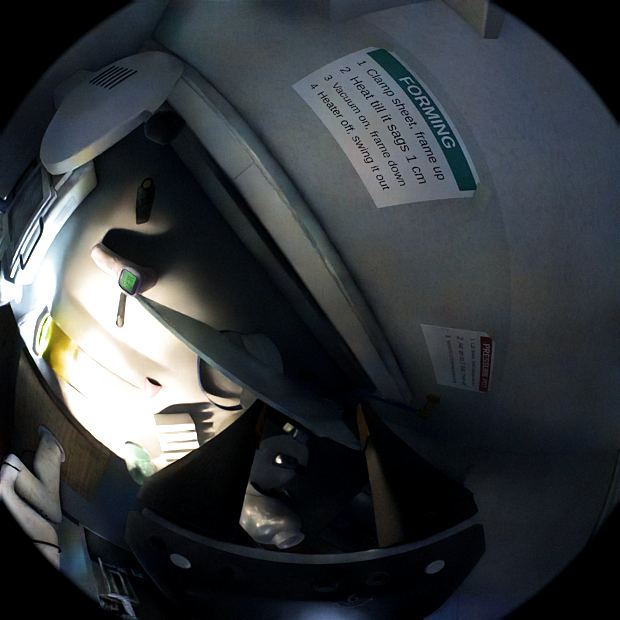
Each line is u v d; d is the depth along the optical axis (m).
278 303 0.551
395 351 0.482
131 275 0.285
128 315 0.339
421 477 0.059
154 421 0.347
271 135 0.246
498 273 0.206
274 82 0.162
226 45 0.087
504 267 0.194
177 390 0.410
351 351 0.613
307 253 0.362
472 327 0.294
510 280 0.198
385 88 0.121
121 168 0.263
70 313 0.239
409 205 0.230
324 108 0.176
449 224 0.213
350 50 0.087
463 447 0.648
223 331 0.438
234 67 0.141
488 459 0.528
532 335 0.210
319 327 0.566
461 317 0.298
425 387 0.516
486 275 0.222
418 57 0.061
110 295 0.309
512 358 0.265
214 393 0.464
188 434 0.377
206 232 0.427
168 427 0.350
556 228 0.101
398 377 0.519
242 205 0.393
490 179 0.137
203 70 0.143
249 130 0.244
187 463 0.060
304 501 0.812
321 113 0.184
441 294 0.296
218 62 0.127
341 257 0.371
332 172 0.254
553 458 0.239
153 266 0.365
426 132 0.143
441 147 0.147
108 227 0.283
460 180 0.162
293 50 0.103
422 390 0.537
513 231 0.156
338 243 0.351
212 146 0.272
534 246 0.143
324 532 0.580
